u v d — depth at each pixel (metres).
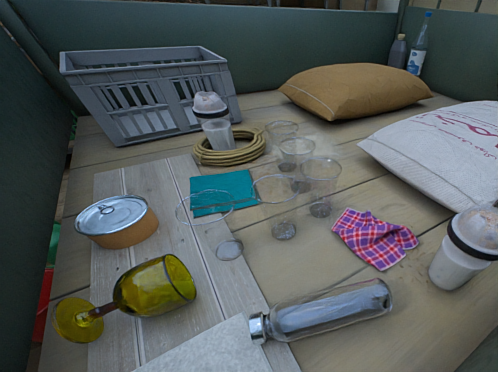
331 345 0.341
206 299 0.377
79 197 0.539
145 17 0.793
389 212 0.561
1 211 0.367
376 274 0.433
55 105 0.726
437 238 0.508
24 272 0.354
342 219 0.530
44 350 0.317
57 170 0.568
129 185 0.574
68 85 0.783
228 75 0.758
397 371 0.322
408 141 0.585
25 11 0.662
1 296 0.306
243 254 0.449
